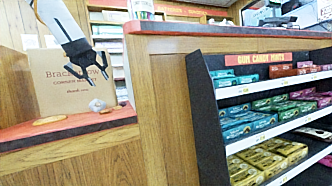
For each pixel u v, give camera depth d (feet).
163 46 1.525
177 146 1.665
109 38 6.807
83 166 1.283
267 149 1.834
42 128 1.212
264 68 2.183
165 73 1.566
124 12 6.872
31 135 1.069
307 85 2.711
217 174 1.359
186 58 1.595
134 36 1.397
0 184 1.067
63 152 1.203
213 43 1.792
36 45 5.976
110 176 1.380
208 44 1.762
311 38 2.742
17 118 1.669
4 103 1.522
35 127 1.299
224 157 1.213
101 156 1.340
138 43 1.416
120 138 1.386
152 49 1.478
